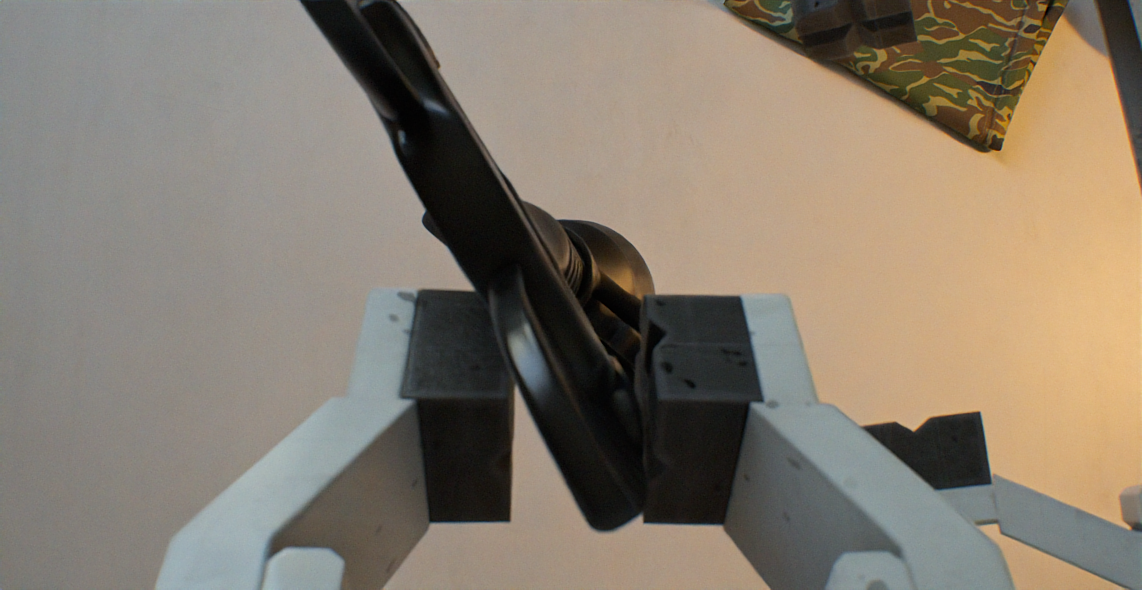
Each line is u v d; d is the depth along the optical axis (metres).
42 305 0.509
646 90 0.573
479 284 0.088
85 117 0.538
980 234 0.571
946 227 0.570
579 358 0.087
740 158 0.568
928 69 0.584
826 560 0.084
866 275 0.557
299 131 0.547
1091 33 0.617
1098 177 0.589
